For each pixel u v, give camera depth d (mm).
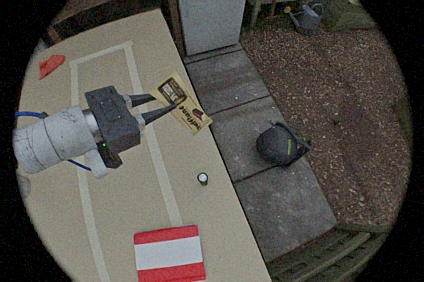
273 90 1609
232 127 1473
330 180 1342
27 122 661
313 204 1271
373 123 1523
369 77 1732
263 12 2033
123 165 611
